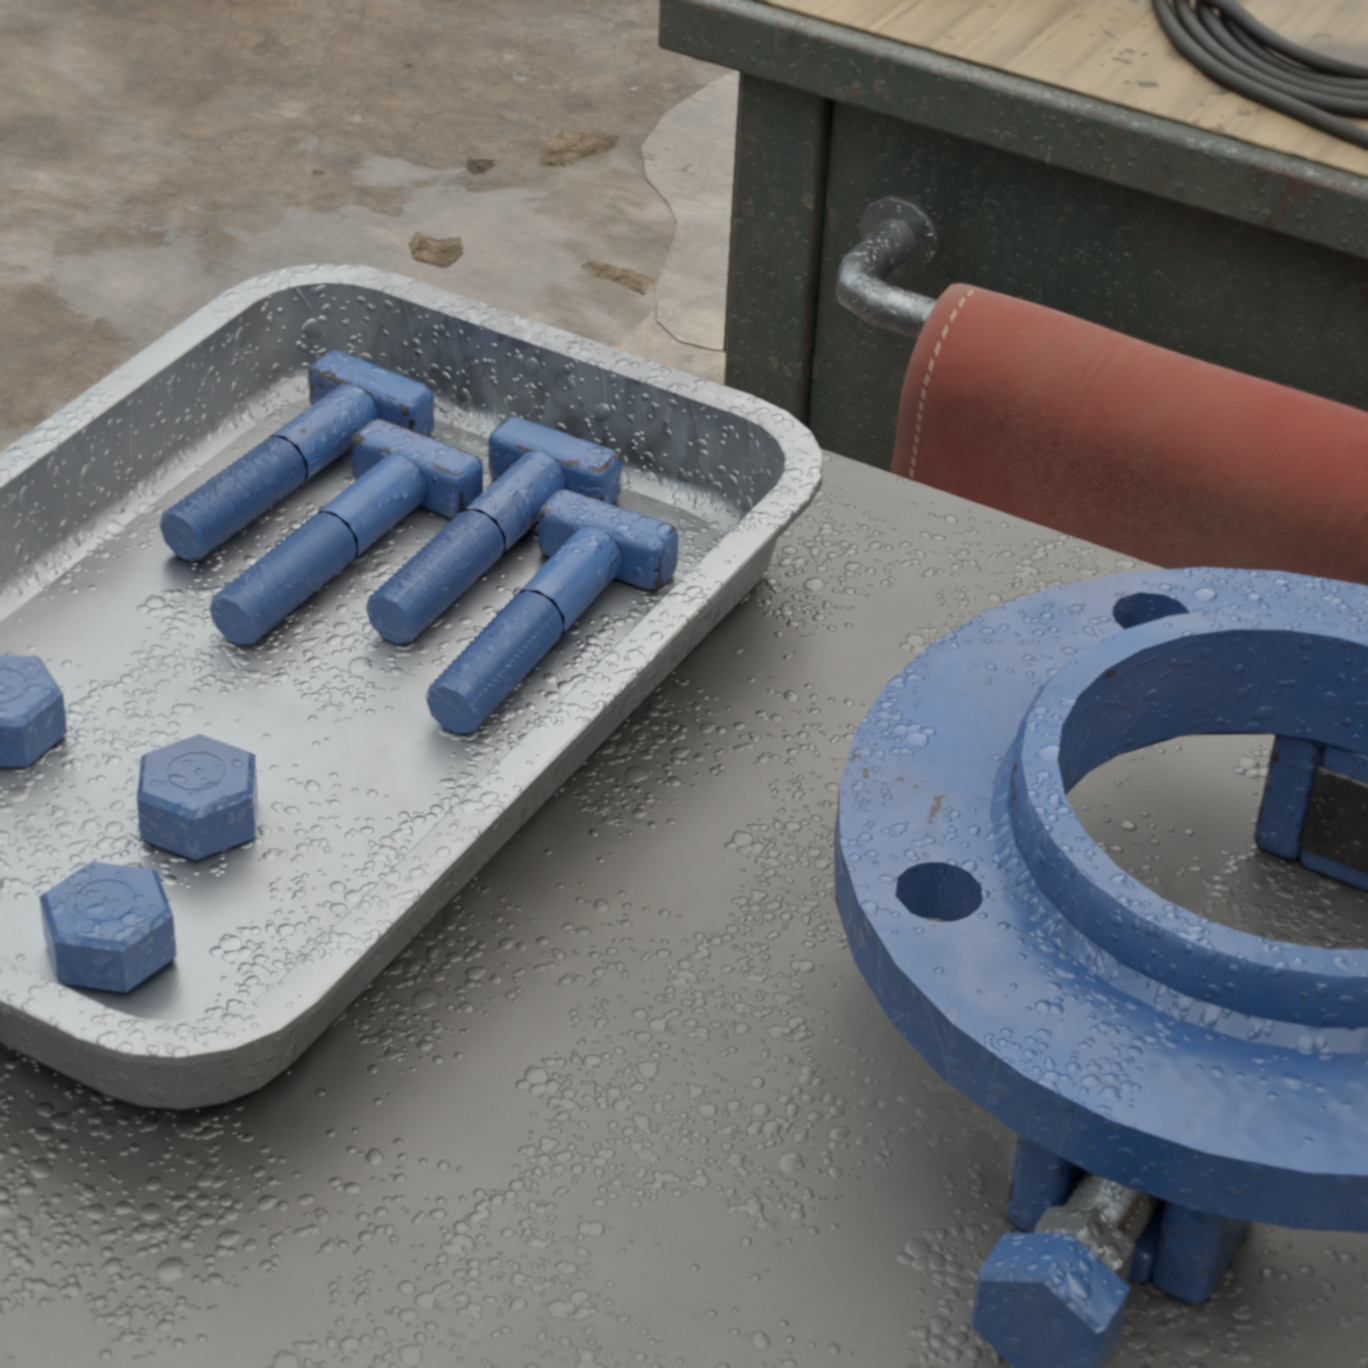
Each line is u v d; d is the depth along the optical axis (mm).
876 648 927
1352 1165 676
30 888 820
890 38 1216
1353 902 844
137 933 782
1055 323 1162
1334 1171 675
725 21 1237
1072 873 725
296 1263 726
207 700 887
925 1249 738
